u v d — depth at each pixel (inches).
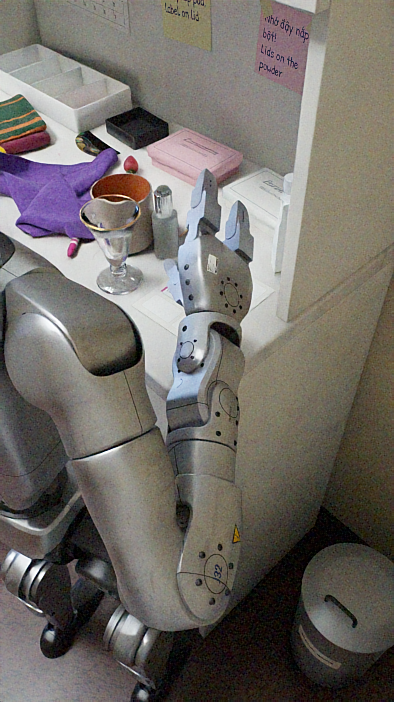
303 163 21.37
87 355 15.05
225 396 19.14
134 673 40.87
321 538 56.90
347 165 23.18
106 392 15.09
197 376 19.57
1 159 34.59
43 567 39.87
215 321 20.42
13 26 45.60
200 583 15.60
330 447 45.49
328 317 30.51
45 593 42.00
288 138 33.71
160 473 15.69
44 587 40.32
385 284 33.95
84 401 14.92
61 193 33.44
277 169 35.66
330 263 27.06
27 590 39.24
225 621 51.81
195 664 49.48
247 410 29.64
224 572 16.44
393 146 25.11
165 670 46.84
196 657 49.85
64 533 27.13
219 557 16.43
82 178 34.86
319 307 28.35
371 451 44.60
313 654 43.87
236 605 52.73
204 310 20.85
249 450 33.04
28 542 26.62
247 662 49.53
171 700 47.68
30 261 16.89
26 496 21.93
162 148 35.86
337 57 18.86
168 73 38.43
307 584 41.81
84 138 38.91
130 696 47.91
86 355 15.02
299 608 44.01
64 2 42.68
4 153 34.47
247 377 27.46
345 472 48.90
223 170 34.77
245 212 25.40
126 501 15.10
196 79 36.78
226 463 18.15
